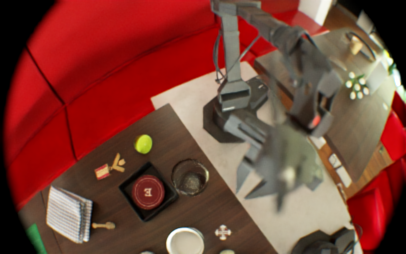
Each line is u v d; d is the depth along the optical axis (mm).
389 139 775
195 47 1232
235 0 312
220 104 607
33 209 450
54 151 915
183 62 1165
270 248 436
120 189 474
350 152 545
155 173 528
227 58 488
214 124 682
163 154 555
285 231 529
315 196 572
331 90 184
